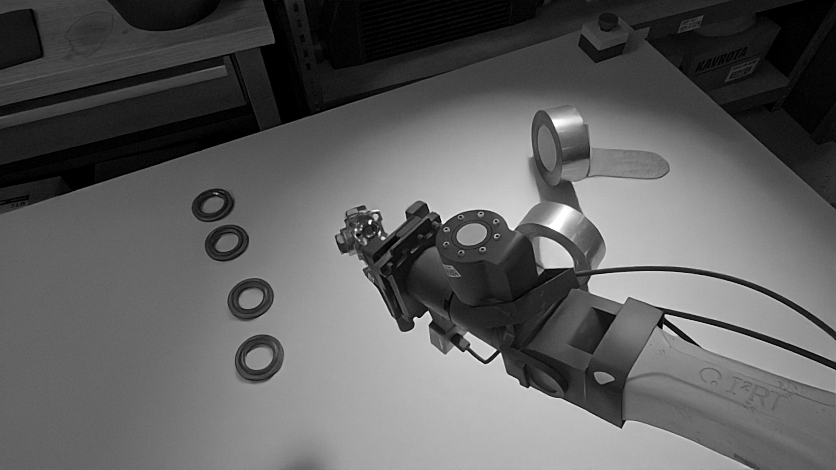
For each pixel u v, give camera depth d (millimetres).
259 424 795
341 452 770
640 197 1007
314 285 922
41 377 845
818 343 840
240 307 895
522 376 446
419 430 784
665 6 1622
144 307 908
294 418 799
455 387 818
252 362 849
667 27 1626
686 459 753
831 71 1936
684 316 409
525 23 1595
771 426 339
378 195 1026
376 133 1117
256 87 1185
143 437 790
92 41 1042
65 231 1000
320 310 896
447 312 507
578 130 930
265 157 1088
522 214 993
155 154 1704
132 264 956
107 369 849
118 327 889
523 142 1091
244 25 1057
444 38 1542
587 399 429
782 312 871
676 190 1013
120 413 810
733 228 963
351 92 1450
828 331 380
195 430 793
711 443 379
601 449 763
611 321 439
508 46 1538
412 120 1135
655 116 1122
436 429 784
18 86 989
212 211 1016
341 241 675
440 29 1515
